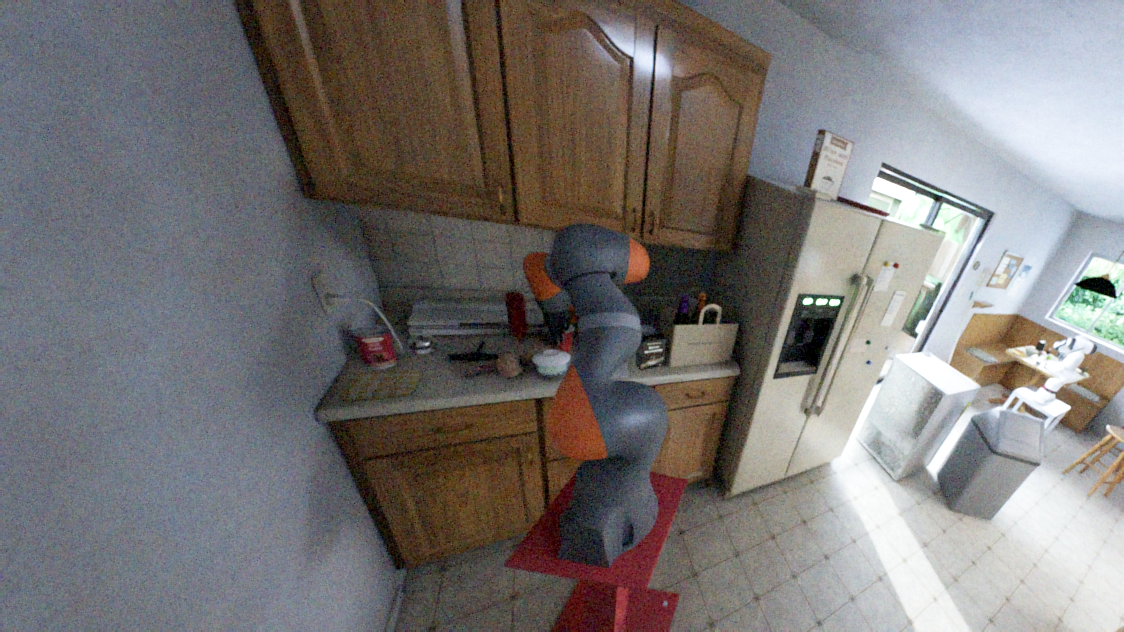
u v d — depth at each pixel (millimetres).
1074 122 1704
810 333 1661
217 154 654
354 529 1014
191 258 593
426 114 911
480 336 1299
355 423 939
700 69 1181
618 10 1001
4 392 382
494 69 932
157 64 559
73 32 458
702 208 1436
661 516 968
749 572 1692
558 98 1030
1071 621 1963
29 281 405
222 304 645
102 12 491
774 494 2140
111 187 489
